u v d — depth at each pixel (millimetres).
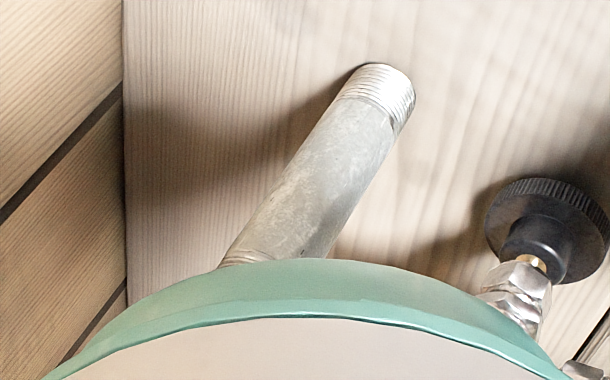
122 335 79
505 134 257
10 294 334
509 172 265
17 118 283
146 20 296
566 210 248
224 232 356
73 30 290
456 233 294
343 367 65
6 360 356
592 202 248
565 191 248
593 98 234
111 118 348
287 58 277
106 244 400
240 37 281
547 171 258
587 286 281
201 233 364
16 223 314
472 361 70
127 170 359
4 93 270
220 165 329
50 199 330
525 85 242
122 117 357
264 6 268
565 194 247
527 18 228
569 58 230
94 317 434
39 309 364
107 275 418
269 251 212
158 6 289
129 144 347
